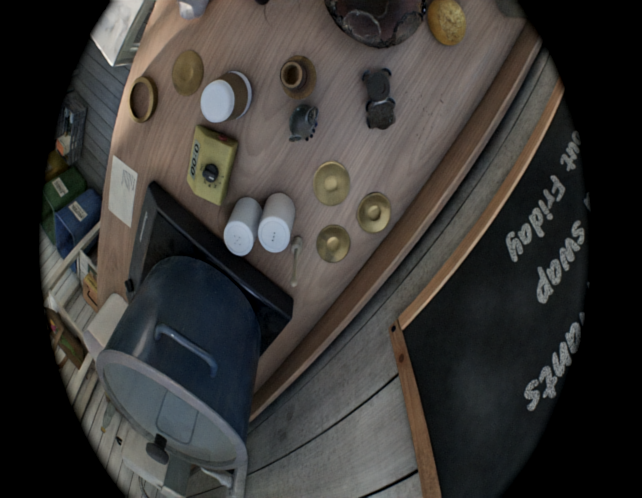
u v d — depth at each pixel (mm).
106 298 571
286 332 585
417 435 233
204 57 345
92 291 1061
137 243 445
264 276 509
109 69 1025
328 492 304
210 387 291
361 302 457
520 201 240
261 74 363
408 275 411
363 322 458
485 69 338
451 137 398
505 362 186
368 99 380
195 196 447
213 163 382
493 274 246
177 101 373
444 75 354
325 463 348
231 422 298
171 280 367
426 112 383
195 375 282
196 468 955
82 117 1070
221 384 311
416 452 221
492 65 332
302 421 466
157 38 319
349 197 450
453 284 300
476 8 291
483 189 322
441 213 394
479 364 214
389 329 368
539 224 202
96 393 904
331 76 366
